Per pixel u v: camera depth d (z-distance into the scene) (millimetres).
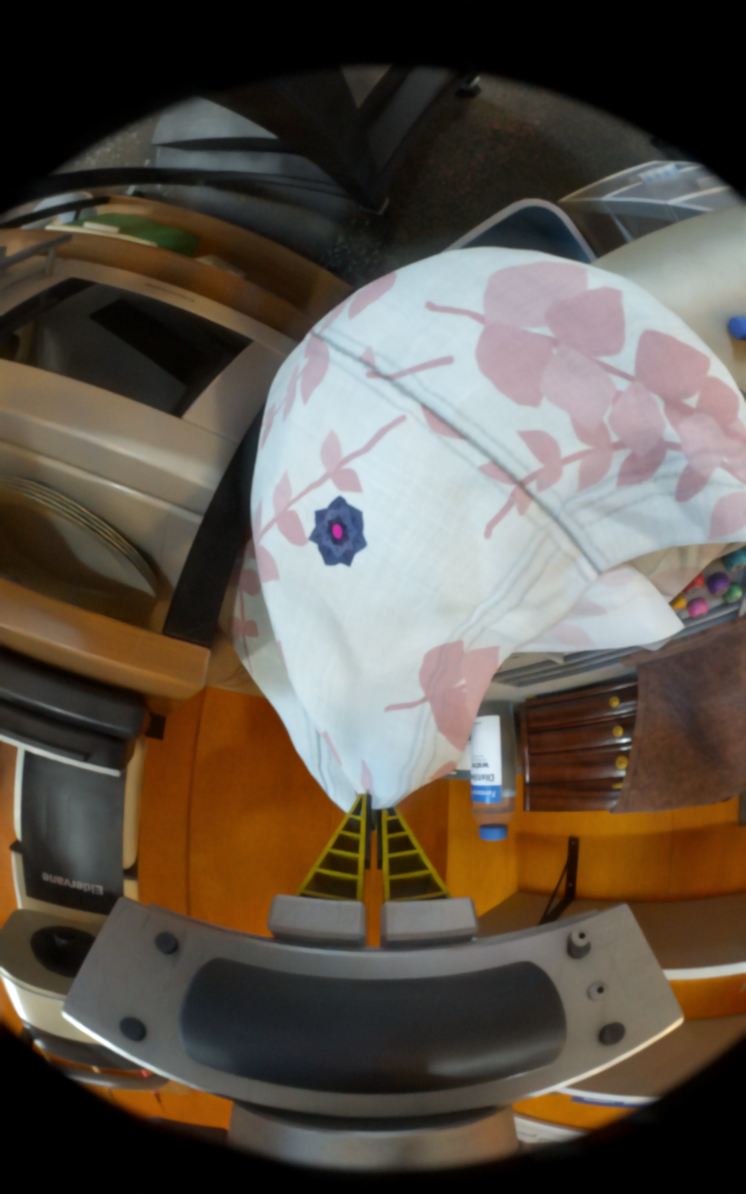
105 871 131
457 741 120
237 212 230
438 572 94
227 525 123
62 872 106
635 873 320
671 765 217
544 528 80
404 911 60
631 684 287
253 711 482
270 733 488
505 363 55
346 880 75
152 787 338
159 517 163
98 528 151
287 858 423
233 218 241
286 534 108
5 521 125
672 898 243
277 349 218
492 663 121
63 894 97
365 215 276
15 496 101
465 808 652
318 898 67
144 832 304
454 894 571
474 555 88
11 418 70
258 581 136
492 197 209
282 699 135
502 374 57
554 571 85
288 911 58
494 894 502
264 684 141
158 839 313
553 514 77
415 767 109
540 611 94
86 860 125
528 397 57
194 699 425
